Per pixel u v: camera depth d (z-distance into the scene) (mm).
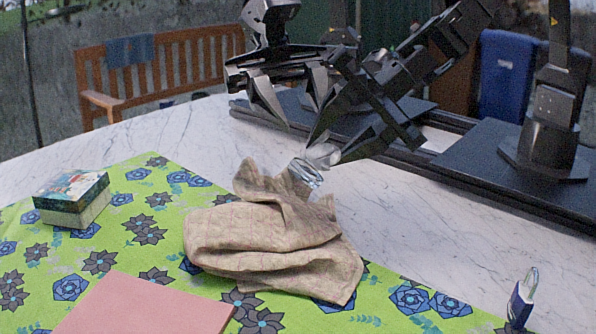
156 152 793
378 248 499
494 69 2726
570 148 571
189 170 713
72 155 787
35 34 4194
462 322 365
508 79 2670
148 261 465
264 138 865
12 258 436
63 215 511
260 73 495
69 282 411
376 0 2480
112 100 1487
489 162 635
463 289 415
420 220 558
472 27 395
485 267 448
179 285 428
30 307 358
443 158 651
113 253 475
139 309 372
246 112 982
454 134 900
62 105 3302
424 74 419
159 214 570
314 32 2401
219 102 1142
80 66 1662
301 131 862
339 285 420
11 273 407
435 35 410
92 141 865
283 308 400
